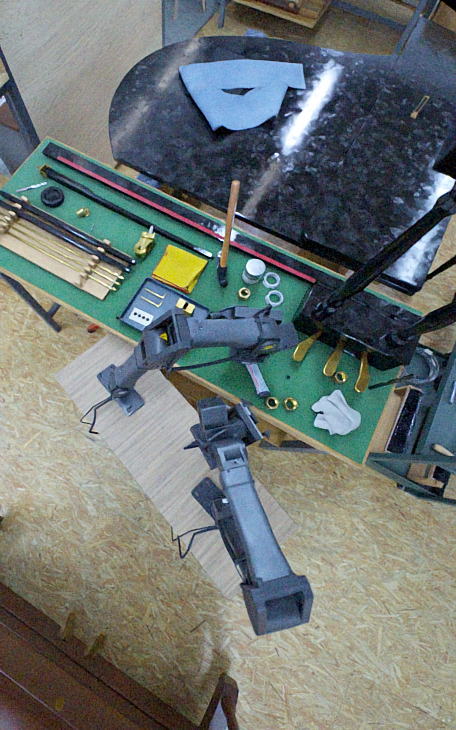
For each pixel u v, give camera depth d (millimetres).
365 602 1372
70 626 1249
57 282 925
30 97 1244
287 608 414
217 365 854
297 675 1302
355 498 1486
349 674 1302
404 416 1256
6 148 1541
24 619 1224
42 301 1775
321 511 1470
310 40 2364
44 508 1476
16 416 1595
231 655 1320
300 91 1145
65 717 712
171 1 2494
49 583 1393
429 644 1329
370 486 1500
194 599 1374
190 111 1120
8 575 1402
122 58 1573
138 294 909
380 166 1014
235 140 1083
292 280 925
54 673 803
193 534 779
